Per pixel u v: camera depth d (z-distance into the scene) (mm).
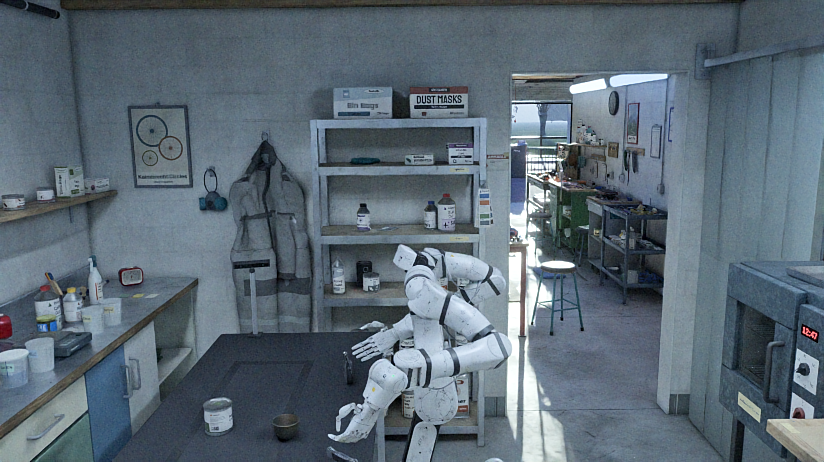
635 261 7028
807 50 2521
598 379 4361
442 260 2416
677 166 3636
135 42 3448
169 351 3630
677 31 3453
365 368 2649
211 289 3689
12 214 2617
